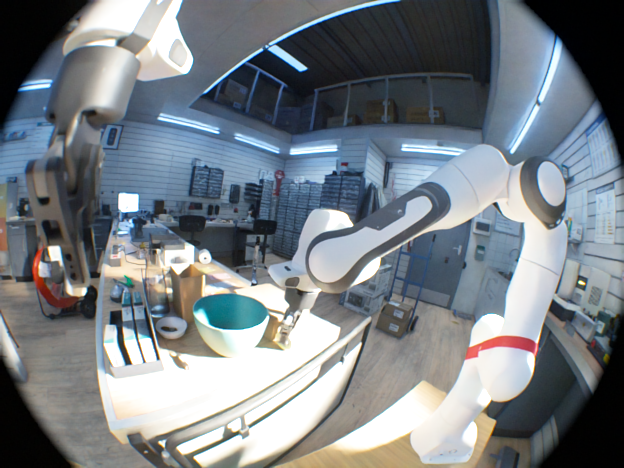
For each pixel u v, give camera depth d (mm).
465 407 229
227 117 2502
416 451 262
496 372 176
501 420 444
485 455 318
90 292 1287
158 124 2417
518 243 1940
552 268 155
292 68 3235
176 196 3082
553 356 335
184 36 729
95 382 556
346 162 2837
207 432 223
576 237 514
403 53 2135
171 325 445
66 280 78
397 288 3315
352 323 2209
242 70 3246
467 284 2528
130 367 246
